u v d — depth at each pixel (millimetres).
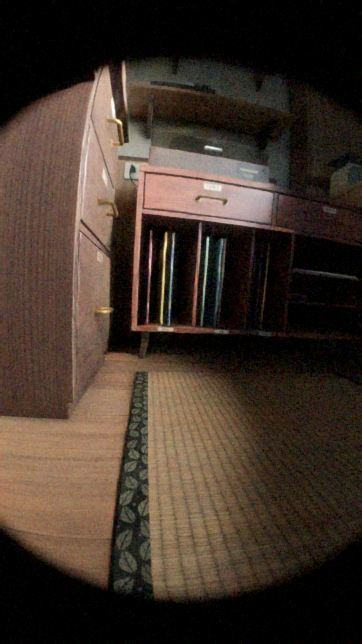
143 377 616
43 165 330
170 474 282
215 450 336
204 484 268
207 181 738
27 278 351
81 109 325
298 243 936
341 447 348
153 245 1111
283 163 1239
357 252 938
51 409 384
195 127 1141
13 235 338
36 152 325
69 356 377
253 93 1155
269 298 957
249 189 762
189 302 888
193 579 157
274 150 1221
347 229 839
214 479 277
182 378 630
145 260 1115
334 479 277
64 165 336
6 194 327
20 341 361
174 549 184
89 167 380
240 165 772
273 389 593
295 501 243
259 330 854
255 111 998
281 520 218
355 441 364
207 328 810
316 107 1192
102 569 160
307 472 292
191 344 1116
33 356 368
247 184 756
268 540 195
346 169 1060
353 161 1090
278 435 383
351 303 971
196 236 810
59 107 318
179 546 188
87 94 322
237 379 653
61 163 334
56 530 190
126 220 1155
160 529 204
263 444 356
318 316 1180
